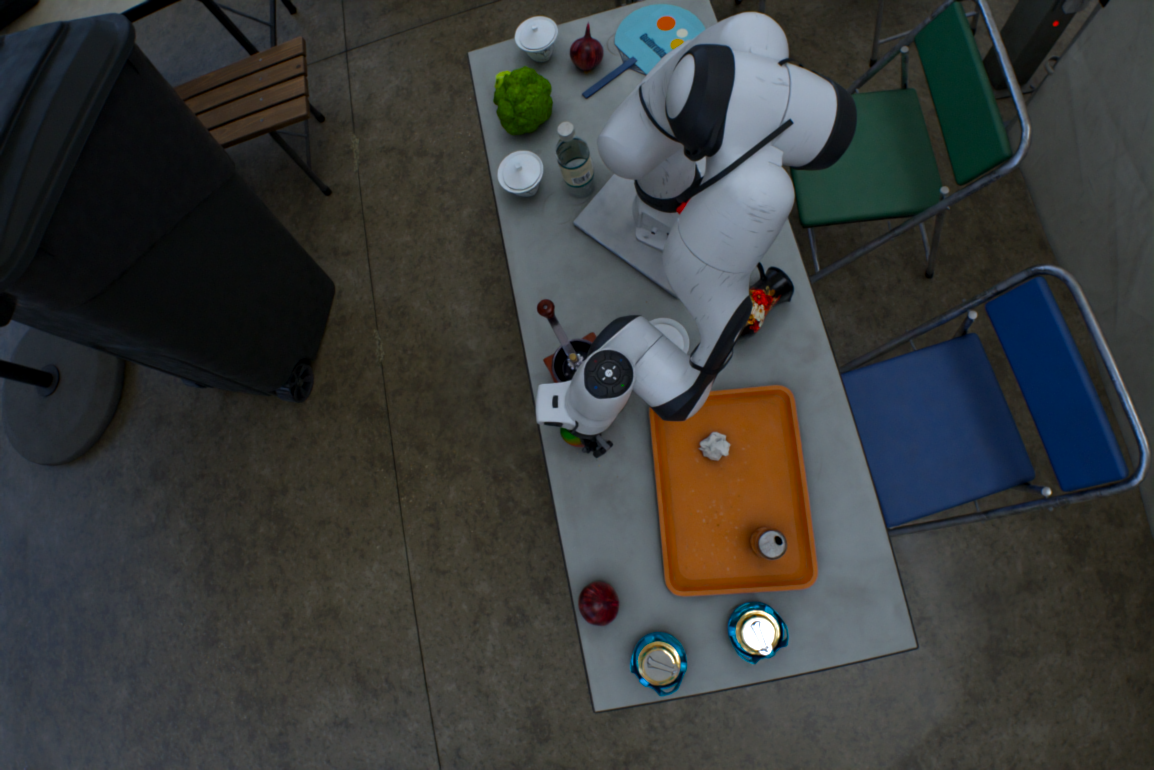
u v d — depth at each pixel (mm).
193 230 1496
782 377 1201
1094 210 1574
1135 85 1291
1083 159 1562
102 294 1256
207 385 2154
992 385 1360
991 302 1227
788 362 1205
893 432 1379
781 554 1031
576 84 1431
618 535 1190
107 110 1173
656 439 1196
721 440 1158
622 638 1146
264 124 1940
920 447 1361
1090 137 1510
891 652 1058
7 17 1927
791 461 1156
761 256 718
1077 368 1081
